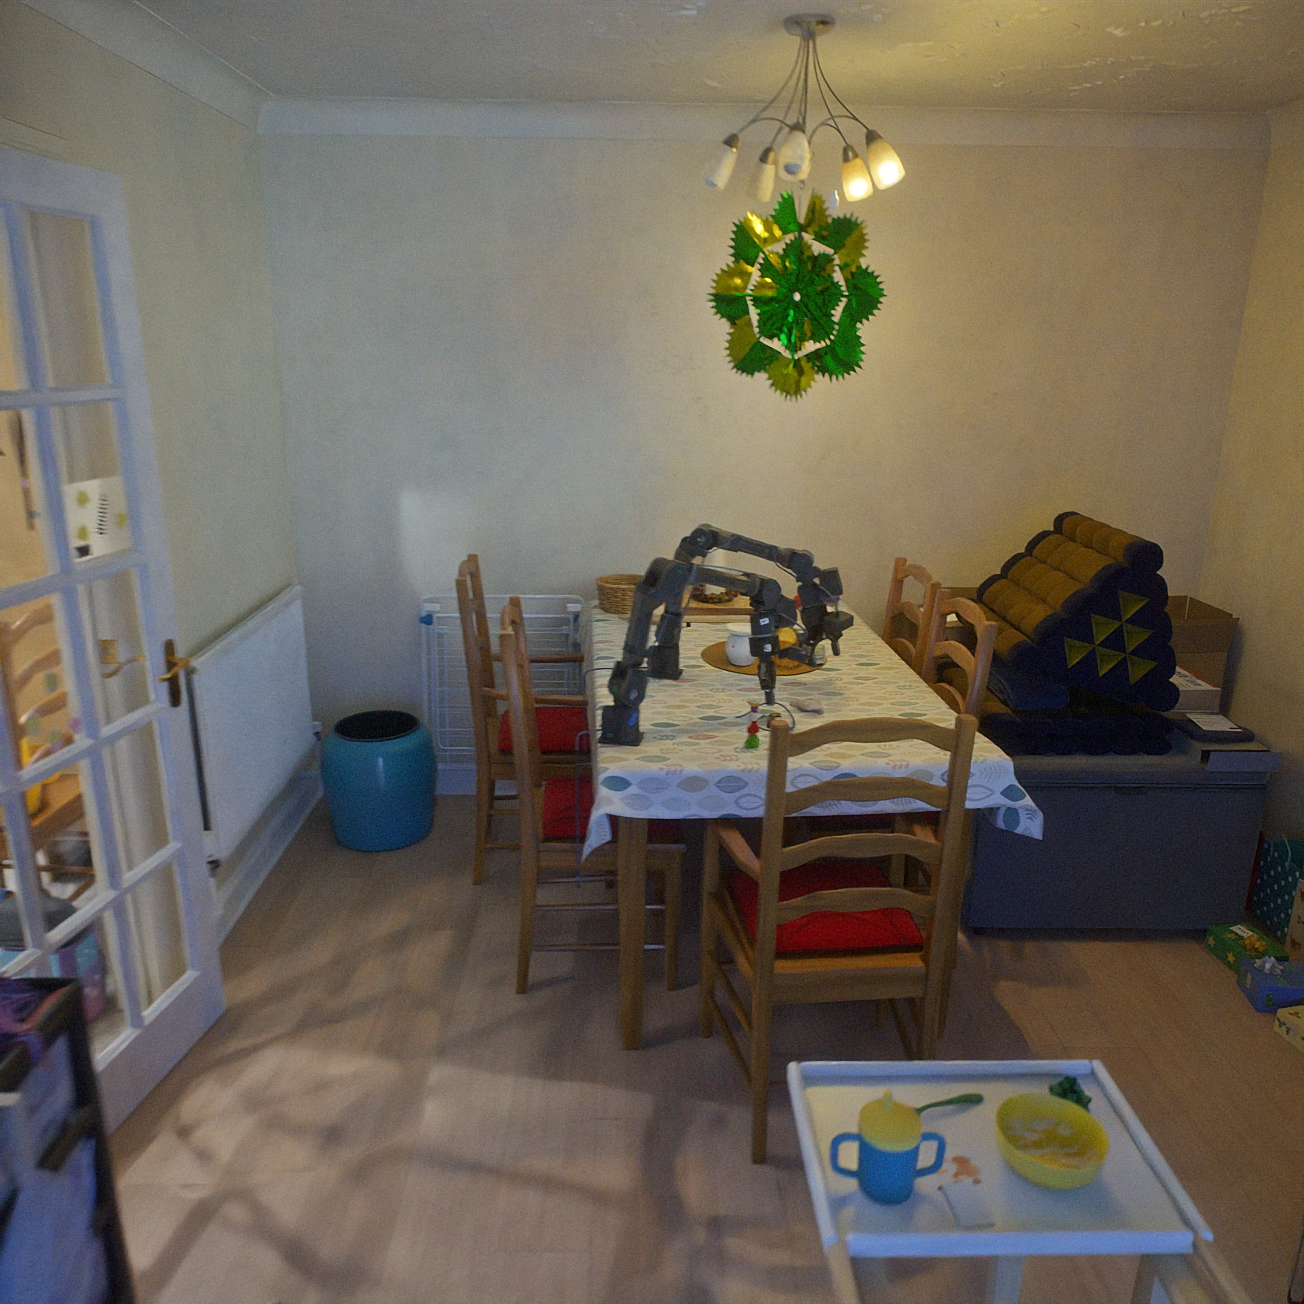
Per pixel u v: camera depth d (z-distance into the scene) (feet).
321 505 12.167
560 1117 7.734
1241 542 11.818
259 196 11.082
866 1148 3.837
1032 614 9.755
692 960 9.708
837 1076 4.539
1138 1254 6.626
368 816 11.465
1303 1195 7.102
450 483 12.129
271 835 11.392
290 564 12.137
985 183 11.339
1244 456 11.766
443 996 9.136
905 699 9.063
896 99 10.523
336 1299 6.254
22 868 6.525
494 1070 8.222
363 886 10.948
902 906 6.929
